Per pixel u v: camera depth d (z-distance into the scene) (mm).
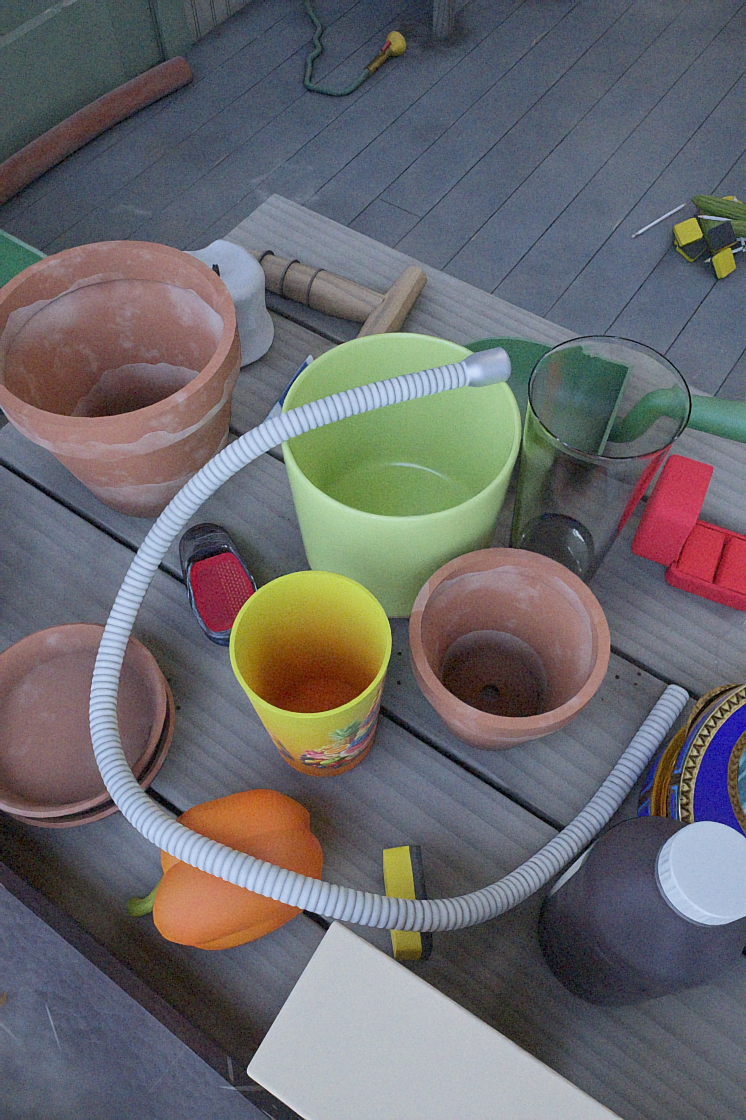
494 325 708
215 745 528
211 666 555
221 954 468
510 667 545
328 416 474
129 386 634
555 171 2164
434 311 717
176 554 597
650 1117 431
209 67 2397
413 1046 290
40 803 478
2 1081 389
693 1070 441
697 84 2342
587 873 366
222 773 519
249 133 2248
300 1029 292
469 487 602
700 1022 452
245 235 765
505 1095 283
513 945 470
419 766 521
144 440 501
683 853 310
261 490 625
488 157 2194
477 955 468
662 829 359
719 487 624
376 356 536
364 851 496
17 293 542
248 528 608
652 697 542
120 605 493
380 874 489
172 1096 385
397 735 530
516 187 2134
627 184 2135
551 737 529
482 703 533
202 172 2168
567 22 2499
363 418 579
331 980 300
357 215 2085
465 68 2390
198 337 590
